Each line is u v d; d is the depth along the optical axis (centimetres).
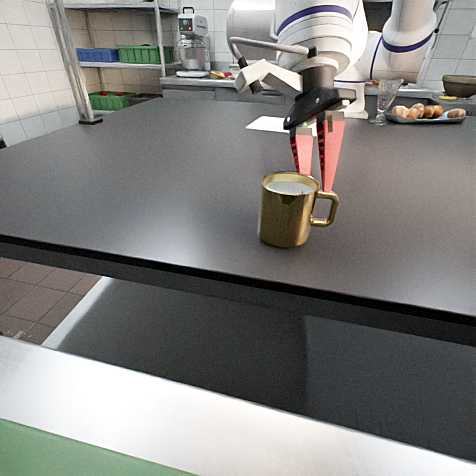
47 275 158.4
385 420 78.7
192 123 102.6
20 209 48.0
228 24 50.8
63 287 150.6
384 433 76.0
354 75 110.0
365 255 39.1
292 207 35.7
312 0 31.8
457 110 110.1
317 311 37.1
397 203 52.4
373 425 77.6
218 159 70.8
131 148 76.9
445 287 34.1
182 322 105.2
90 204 49.9
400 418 79.2
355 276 35.4
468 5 195.0
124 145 79.1
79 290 149.0
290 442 18.6
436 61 216.3
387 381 87.9
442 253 39.8
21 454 16.2
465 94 185.9
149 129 94.3
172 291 118.3
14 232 42.3
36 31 215.4
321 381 87.5
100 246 39.7
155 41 256.1
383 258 38.6
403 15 85.3
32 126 224.0
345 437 18.9
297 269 36.3
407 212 49.6
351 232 43.9
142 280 41.9
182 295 116.5
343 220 46.9
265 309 111.1
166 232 42.9
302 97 37.3
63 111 250.6
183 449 18.2
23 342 24.5
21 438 16.8
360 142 85.9
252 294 38.1
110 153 73.2
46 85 230.5
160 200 51.7
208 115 114.8
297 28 33.0
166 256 38.1
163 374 88.6
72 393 21.0
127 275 42.0
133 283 121.8
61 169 63.4
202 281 38.9
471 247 41.1
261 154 74.7
